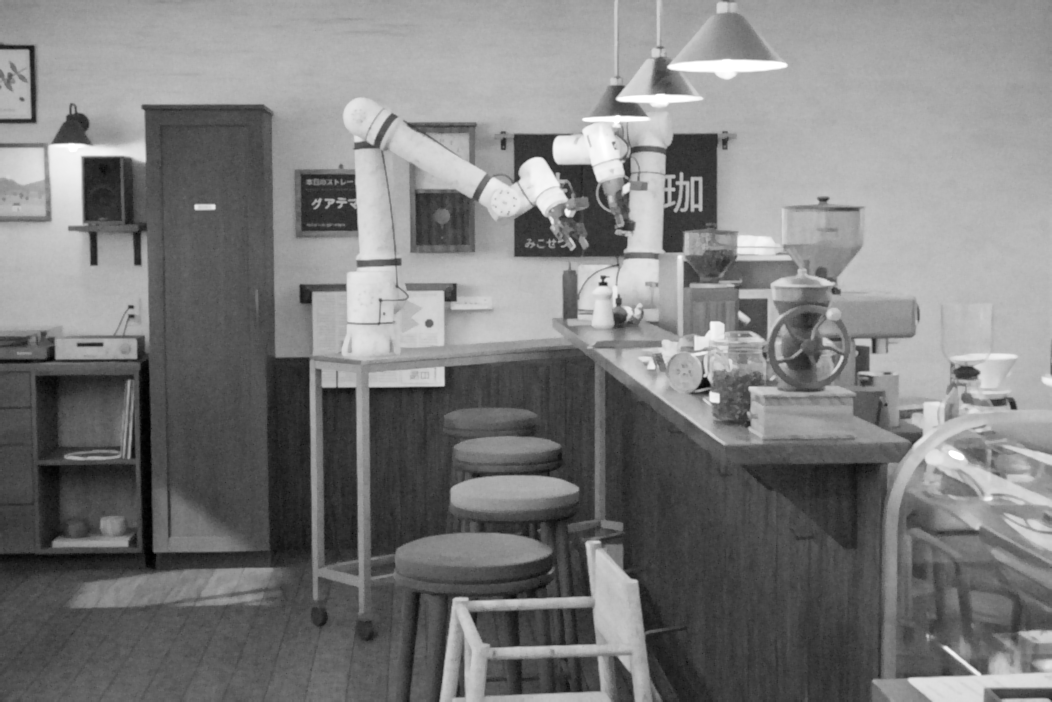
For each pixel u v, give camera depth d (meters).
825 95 7.336
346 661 5.494
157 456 6.837
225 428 6.853
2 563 6.921
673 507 5.094
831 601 3.157
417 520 7.363
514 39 7.237
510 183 7.282
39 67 7.126
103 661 5.508
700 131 7.314
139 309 7.221
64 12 7.116
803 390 2.865
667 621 5.230
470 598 4.224
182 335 6.815
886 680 1.895
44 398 6.971
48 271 7.191
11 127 7.138
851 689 3.020
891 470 2.818
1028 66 7.380
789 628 3.516
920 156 7.380
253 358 6.831
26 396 6.807
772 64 3.669
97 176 6.919
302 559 7.133
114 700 5.062
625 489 6.261
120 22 7.133
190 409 6.839
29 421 6.815
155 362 6.808
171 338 6.813
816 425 2.855
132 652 5.620
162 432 6.831
